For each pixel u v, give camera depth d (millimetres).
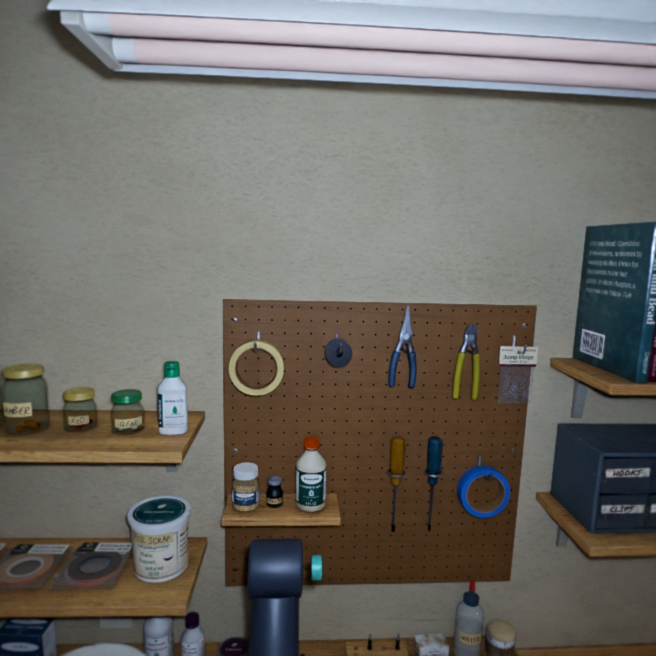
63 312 966
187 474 1035
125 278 963
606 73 542
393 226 978
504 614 1136
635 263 851
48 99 902
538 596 1134
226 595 1085
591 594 1142
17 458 791
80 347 979
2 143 910
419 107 945
